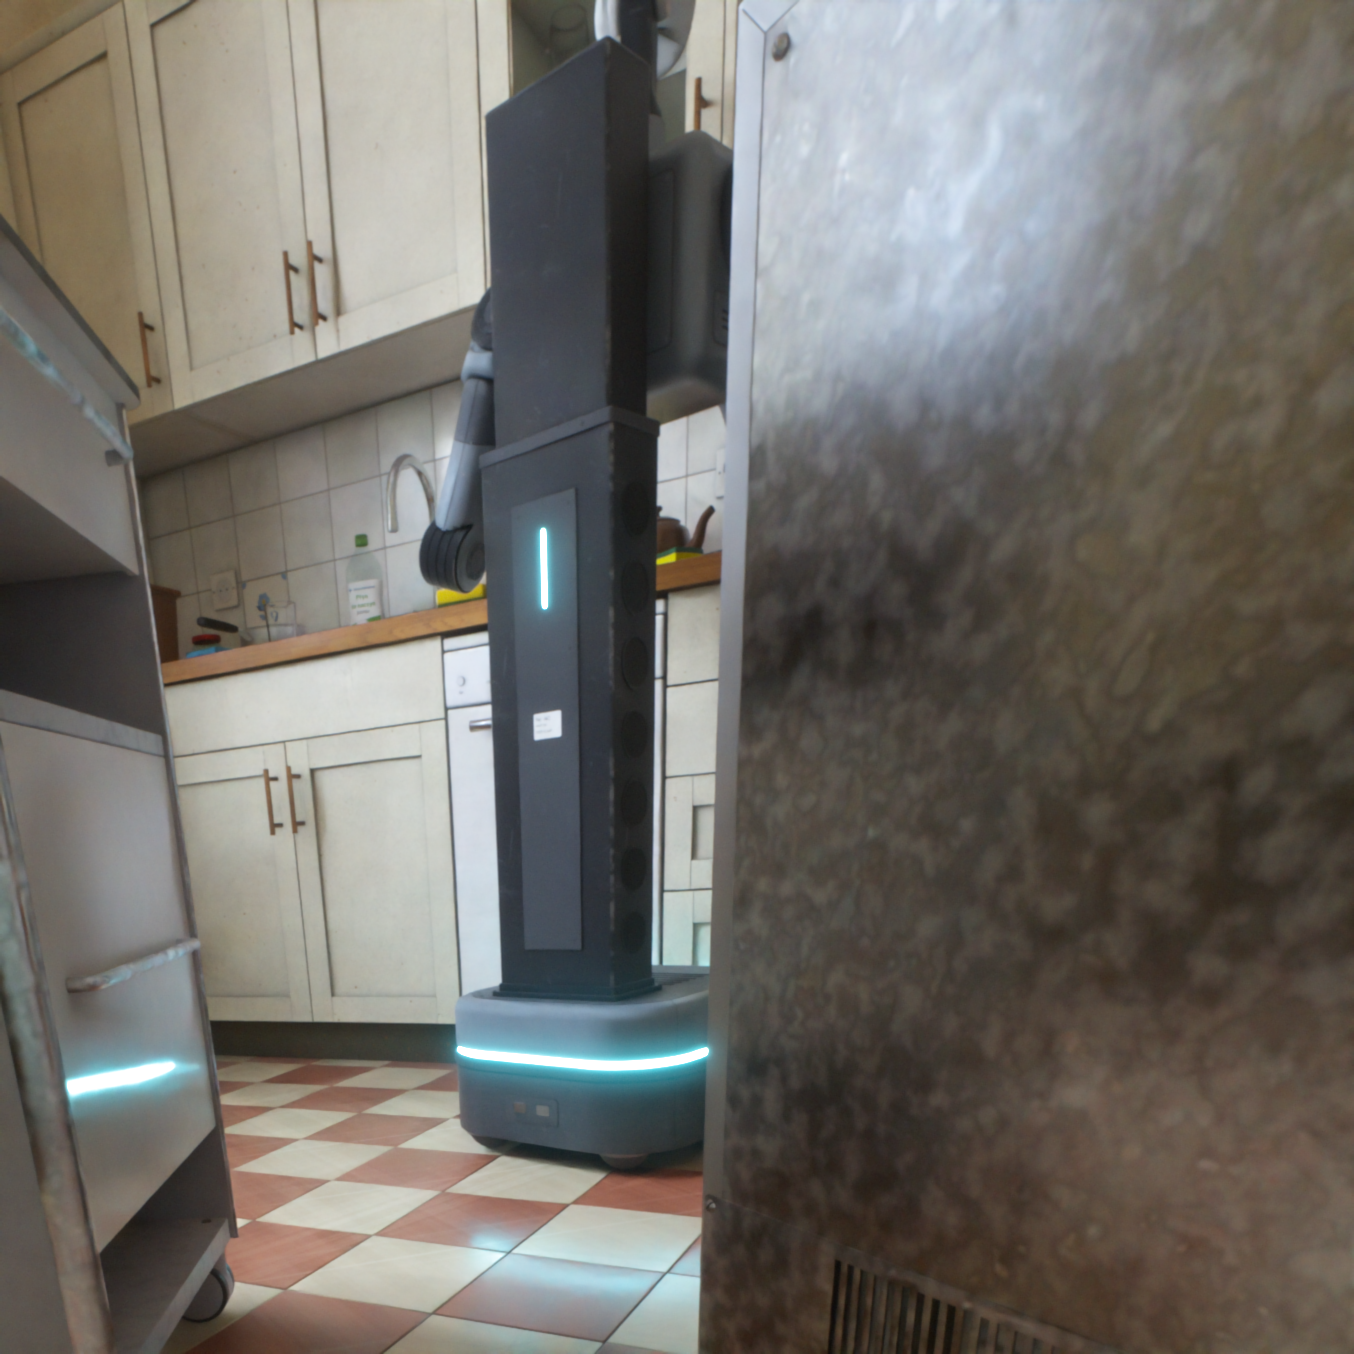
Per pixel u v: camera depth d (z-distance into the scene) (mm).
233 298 2383
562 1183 1633
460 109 2043
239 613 2970
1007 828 494
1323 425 362
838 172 500
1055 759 467
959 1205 561
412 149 2112
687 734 1990
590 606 1435
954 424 476
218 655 2393
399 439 2602
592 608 1434
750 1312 730
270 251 2310
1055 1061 497
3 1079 766
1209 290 383
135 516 987
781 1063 656
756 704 614
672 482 2352
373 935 2475
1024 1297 538
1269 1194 427
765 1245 702
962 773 508
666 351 1393
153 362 2517
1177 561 410
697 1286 1239
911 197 472
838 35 487
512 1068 1687
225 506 2881
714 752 1978
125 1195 899
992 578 475
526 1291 1264
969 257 455
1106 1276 496
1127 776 442
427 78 2059
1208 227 379
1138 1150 471
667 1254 1337
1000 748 489
